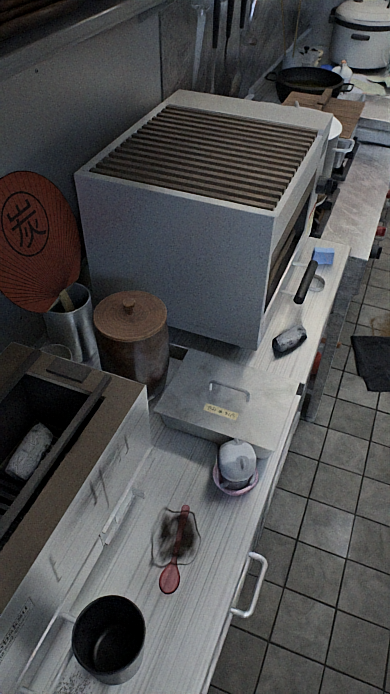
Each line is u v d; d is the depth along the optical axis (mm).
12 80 800
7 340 975
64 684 645
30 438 778
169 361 1043
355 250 1411
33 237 903
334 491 1729
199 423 870
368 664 1367
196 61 1290
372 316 2361
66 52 902
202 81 1504
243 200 851
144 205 897
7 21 517
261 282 911
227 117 1102
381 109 1966
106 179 895
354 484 1748
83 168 923
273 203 854
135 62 1129
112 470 702
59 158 970
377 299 2449
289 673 1350
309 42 2611
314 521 1652
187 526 795
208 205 848
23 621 567
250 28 1770
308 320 1137
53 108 912
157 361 896
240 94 1868
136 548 770
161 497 830
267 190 876
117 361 873
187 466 871
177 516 806
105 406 707
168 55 1259
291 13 2214
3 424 762
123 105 1133
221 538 783
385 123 1854
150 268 990
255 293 933
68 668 657
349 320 2340
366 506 1692
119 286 1056
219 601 718
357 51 2279
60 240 963
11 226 858
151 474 859
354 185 1674
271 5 1919
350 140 1409
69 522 613
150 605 713
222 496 833
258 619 1442
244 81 1869
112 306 886
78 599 717
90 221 969
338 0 2495
